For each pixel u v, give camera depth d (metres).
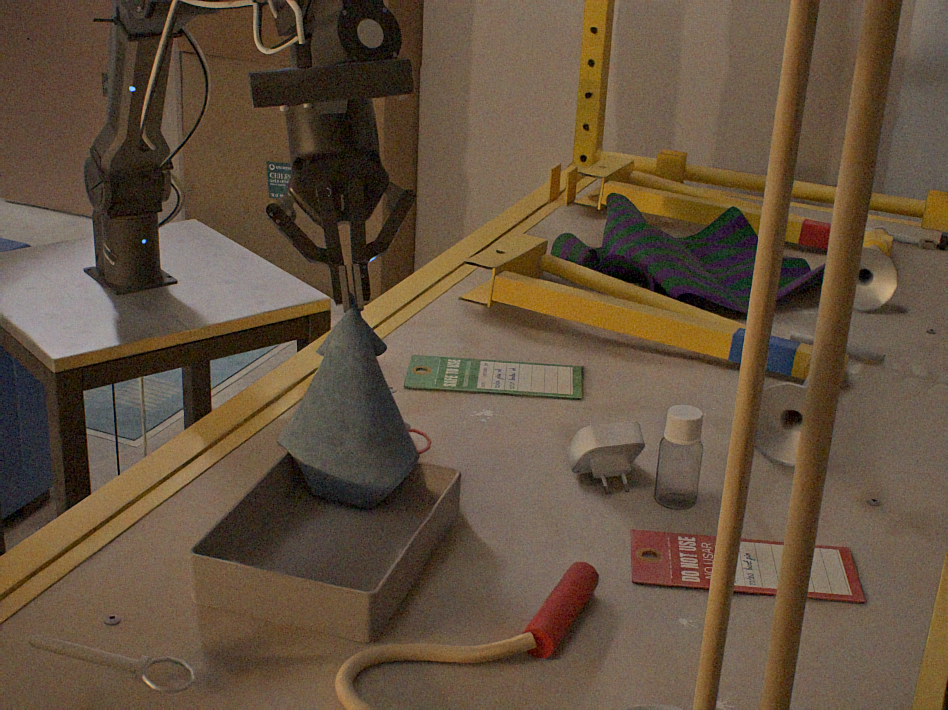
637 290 1.577
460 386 1.382
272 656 0.960
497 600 1.038
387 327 1.521
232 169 3.641
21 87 4.093
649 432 1.313
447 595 1.041
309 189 1.117
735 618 1.031
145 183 1.541
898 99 3.091
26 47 4.031
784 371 1.431
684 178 2.097
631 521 1.156
